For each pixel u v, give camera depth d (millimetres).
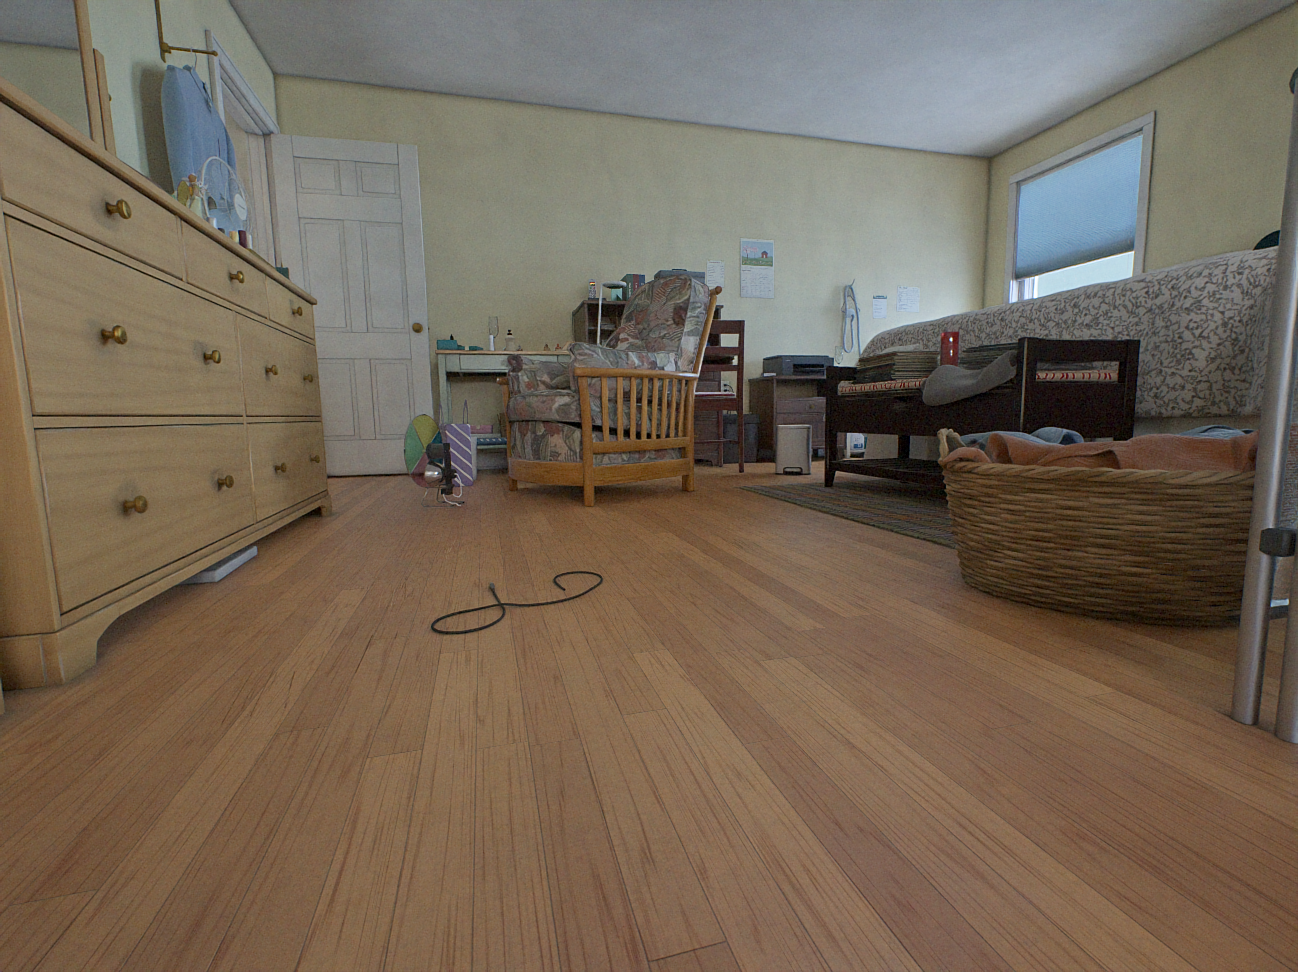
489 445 3798
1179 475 963
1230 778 607
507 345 4084
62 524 893
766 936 434
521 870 501
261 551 1738
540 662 922
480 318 4198
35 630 860
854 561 1505
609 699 798
